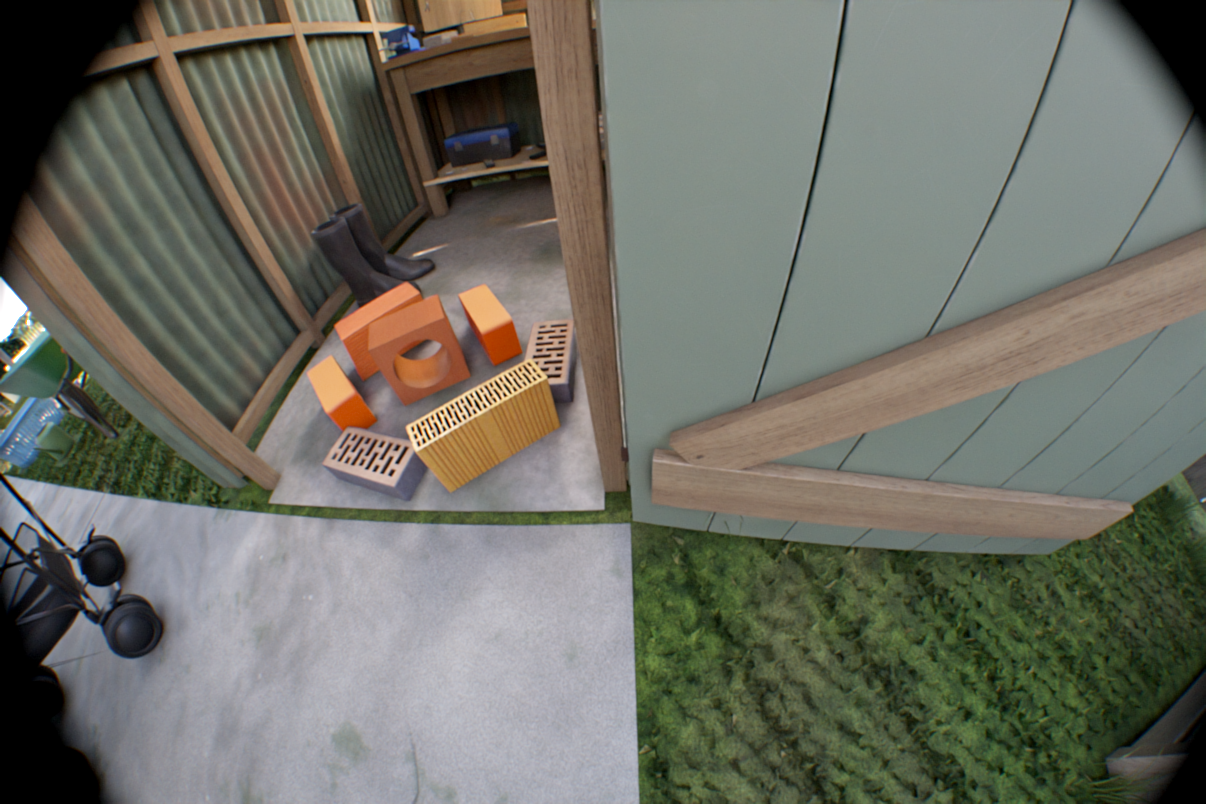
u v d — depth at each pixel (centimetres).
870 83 14.3
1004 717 39.7
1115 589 47.1
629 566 64.8
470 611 59.8
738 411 37.8
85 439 92.2
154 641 45.6
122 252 40.2
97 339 37.8
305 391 97.6
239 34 47.6
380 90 126.6
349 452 73.9
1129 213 12.0
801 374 32.9
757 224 23.2
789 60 14.6
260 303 87.8
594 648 56.1
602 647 56.2
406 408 90.3
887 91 14.3
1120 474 30.7
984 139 14.0
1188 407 19.1
